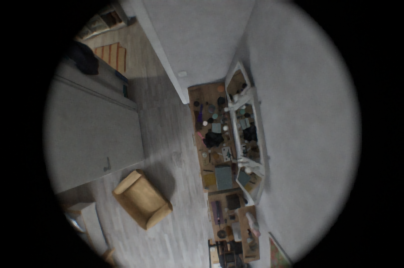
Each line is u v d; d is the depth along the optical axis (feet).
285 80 1.832
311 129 1.501
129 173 7.902
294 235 2.012
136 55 8.129
